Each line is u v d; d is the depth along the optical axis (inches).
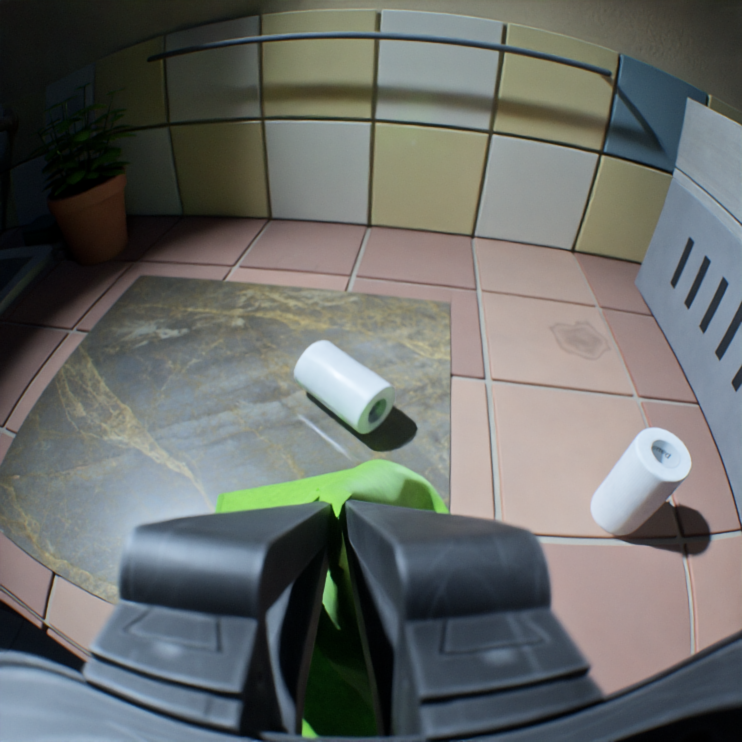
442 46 17.40
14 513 9.84
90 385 14.30
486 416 14.23
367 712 7.29
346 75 18.95
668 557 10.24
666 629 8.53
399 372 15.54
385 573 2.28
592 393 15.40
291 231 23.87
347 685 8.00
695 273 14.51
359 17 16.79
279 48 18.15
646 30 14.22
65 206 17.54
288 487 11.10
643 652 8.16
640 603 9.30
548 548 10.74
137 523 10.58
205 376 14.97
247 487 11.78
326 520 4.07
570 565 10.34
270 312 17.93
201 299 18.52
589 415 14.37
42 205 25.25
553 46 16.36
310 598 3.39
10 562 8.45
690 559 10.08
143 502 11.09
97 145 17.70
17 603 7.52
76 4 14.95
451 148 20.89
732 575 9.28
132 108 20.47
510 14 15.93
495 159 20.93
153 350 15.88
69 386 14.18
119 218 20.68
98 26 15.98
